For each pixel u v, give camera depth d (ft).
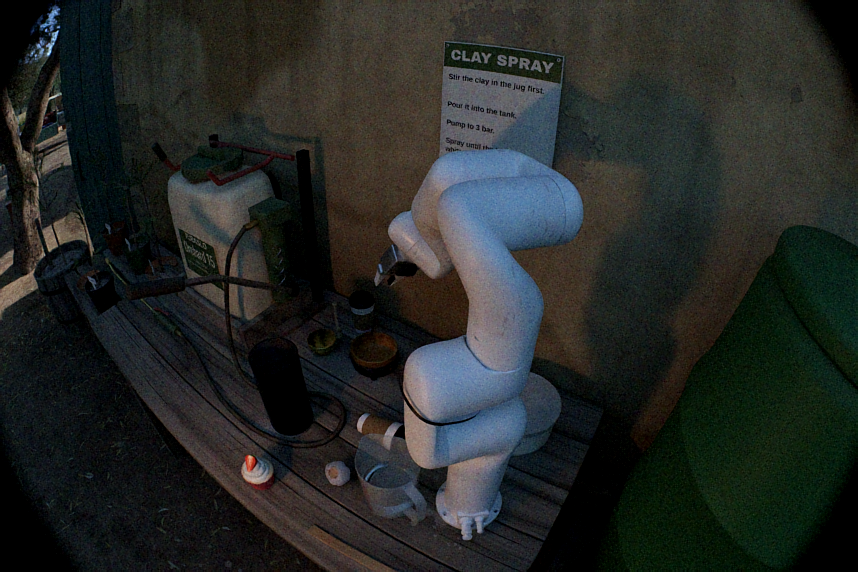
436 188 1.823
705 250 2.251
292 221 4.210
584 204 2.582
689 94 1.894
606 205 2.503
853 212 1.498
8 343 5.977
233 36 3.465
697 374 1.782
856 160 1.361
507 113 2.533
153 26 4.153
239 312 3.519
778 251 1.306
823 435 0.842
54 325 6.779
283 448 2.742
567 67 2.219
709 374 1.600
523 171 1.823
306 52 3.135
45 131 21.252
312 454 2.728
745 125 1.775
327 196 3.770
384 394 3.234
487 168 1.807
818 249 1.228
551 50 2.215
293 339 3.688
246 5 3.195
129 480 4.403
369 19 2.708
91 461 4.446
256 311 3.570
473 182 1.517
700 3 1.576
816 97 1.397
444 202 1.480
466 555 2.159
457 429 1.798
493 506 2.421
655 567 1.557
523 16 2.187
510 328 1.512
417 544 2.218
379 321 3.950
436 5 2.419
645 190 2.317
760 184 1.865
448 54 2.529
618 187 2.406
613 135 2.274
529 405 2.811
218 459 2.579
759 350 1.234
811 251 1.215
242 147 3.542
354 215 3.699
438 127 2.876
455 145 2.836
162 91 4.610
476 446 1.817
